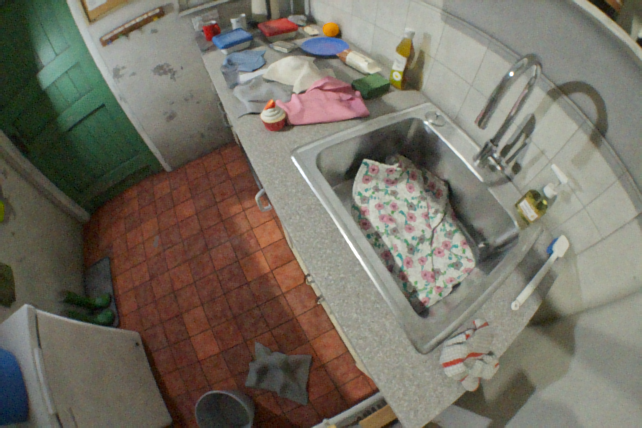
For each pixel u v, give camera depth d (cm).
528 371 40.2
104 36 70.4
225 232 147.3
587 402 14.4
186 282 131.1
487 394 45.6
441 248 63.6
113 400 58.9
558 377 28.1
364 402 79.9
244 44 87.8
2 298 40.0
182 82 122.9
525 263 43.6
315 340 117.1
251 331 119.0
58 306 87.0
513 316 38.0
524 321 37.1
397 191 71.8
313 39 89.6
